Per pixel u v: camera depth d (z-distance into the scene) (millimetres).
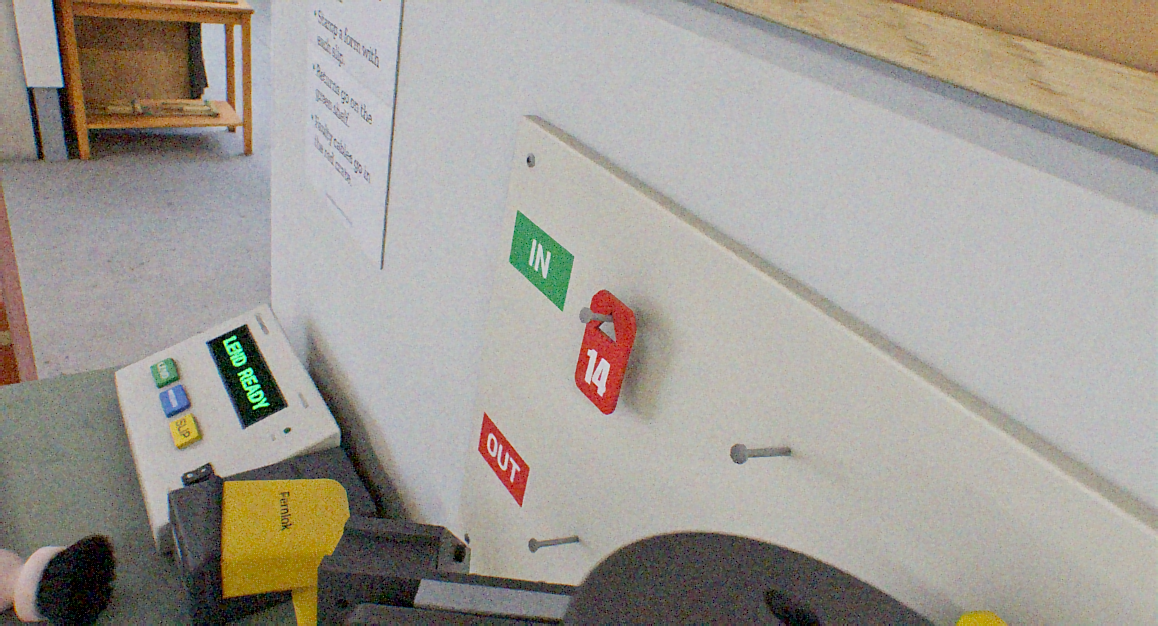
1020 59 210
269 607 633
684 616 78
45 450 737
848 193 278
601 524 417
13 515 667
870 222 273
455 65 506
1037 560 228
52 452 736
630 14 360
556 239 414
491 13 460
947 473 248
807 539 300
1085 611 219
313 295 842
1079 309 221
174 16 3247
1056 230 223
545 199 417
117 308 2432
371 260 674
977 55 219
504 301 470
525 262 443
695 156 339
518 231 444
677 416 353
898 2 238
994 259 239
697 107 333
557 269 417
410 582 176
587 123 399
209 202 3191
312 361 882
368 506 653
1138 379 211
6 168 3112
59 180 3108
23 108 3115
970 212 243
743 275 308
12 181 3026
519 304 456
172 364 792
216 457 695
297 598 534
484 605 170
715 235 325
